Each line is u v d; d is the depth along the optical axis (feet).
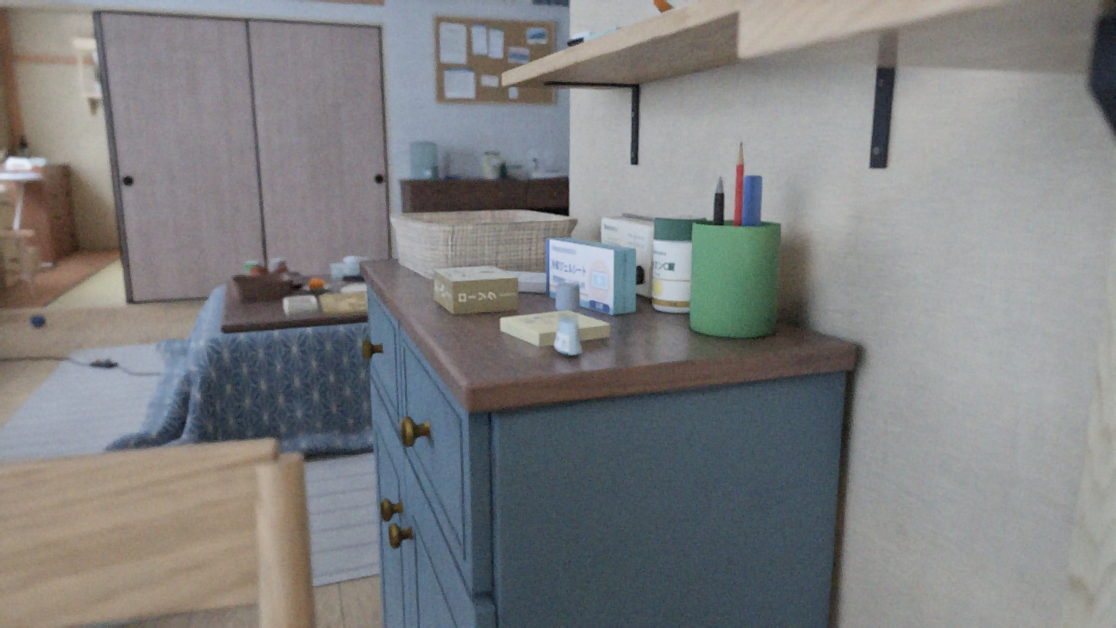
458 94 17.948
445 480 2.269
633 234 2.982
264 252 17.242
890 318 2.150
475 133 18.289
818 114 2.375
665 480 2.108
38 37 24.977
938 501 2.036
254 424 8.148
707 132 2.983
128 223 16.342
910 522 2.133
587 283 2.718
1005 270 1.802
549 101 18.714
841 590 2.425
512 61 18.231
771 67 2.579
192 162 16.536
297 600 1.324
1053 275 1.693
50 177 23.654
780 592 2.320
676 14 2.046
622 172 3.733
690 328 2.412
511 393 1.865
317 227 17.527
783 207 2.568
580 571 2.069
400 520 3.323
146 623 5.237
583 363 2.003
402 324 2.725
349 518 6.706
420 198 16.673
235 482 1.312
